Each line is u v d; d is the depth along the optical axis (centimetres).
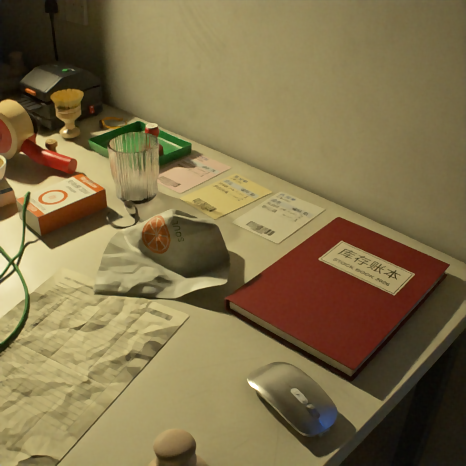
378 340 68.6
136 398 63.9
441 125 79.5
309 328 70.5
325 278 78.5
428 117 80.4
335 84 89.7
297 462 56.9
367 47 82.9
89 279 81.3
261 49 97.4
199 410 62.6
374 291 76.1
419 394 93.2
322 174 99.1
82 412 61.9
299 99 96.0
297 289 76.6
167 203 98.3
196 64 110.1
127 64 125.4
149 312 75.7
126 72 126.8
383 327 70.4
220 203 98.1
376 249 84.0
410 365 67.7
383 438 113.9
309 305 73.9
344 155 94.1
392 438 111.9
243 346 70.8
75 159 106.5
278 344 71.0
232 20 99.2
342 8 83.0
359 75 85.9
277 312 72.9
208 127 114.9
